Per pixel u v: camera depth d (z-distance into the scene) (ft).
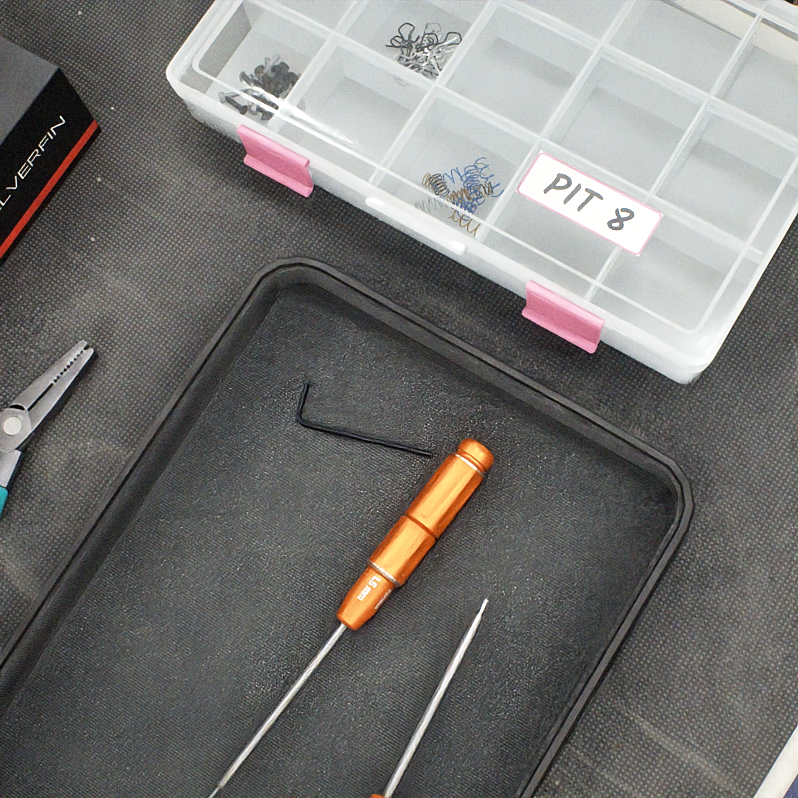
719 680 1.763
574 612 1.783
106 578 1.847
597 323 1.763
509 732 1.748
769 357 1.875
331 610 1.810
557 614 1.785
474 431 1.861
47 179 1.989
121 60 2.088
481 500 1.834
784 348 1.877
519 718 1.752
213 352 1.840
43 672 1.819
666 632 1.786
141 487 1.848
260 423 1.889
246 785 1.757
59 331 1.973
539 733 1.743
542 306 1.814
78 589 1.834
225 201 2.008
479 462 1.801
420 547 1.781
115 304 1.977
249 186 2.011
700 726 1.749
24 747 1.794
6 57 1.873
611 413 1.872
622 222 1.794
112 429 1.926
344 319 1.919
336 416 1.883
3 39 1.881
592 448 1.834
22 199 1.957
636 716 1.760
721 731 1.745
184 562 1.845
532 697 1.758
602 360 1.894
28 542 1.891
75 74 2.088
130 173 2.033
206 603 1.827
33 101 1.852
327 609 1.811
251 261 1.978
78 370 1.921
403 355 1.898
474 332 1.920
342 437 1.874
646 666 1.776
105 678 1.810
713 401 1.865
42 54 2.103
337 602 1.813
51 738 1.794
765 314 1.893
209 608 1.825
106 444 1.920
